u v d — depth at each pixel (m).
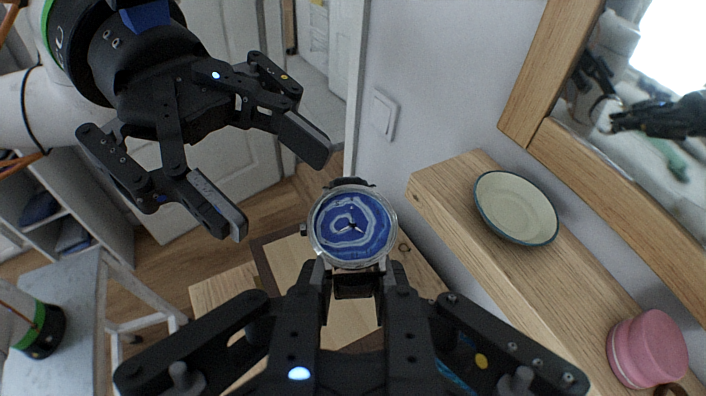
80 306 0.500
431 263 0.547
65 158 0.890
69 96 0.193
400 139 0.491
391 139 0.504
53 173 0.782
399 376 0.055
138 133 0.129
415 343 0.066
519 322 0.213
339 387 0.058
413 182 0.294
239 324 0.081
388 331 0.071
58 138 0.216
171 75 0.139
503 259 0.227
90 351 0.439
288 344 0.065
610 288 0.208
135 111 0.118
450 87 0.341
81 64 0.121
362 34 0.440
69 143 0.234
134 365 0.053
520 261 0.227
